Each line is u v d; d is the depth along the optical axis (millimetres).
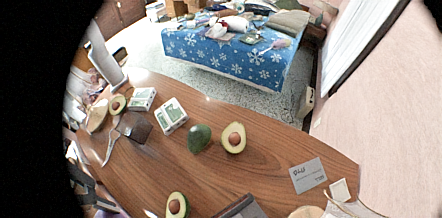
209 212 261
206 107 394
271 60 919
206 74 1508
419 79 222
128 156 259
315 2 1369
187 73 1459
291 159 372
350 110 640
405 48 280
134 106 311
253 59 958
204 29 897
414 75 244
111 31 1526
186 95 399
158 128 325
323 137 860
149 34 1844
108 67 252
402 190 203
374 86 476
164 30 894
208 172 308
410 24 226
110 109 264
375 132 404
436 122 151
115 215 73
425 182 142
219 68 1155
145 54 1512
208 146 340
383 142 347
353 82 684
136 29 1929
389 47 382
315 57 2081
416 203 142
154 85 390
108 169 215
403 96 293
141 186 238
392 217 190
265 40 996
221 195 289
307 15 1147
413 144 219
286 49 986
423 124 196
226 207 270
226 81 1520
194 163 310
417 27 192
